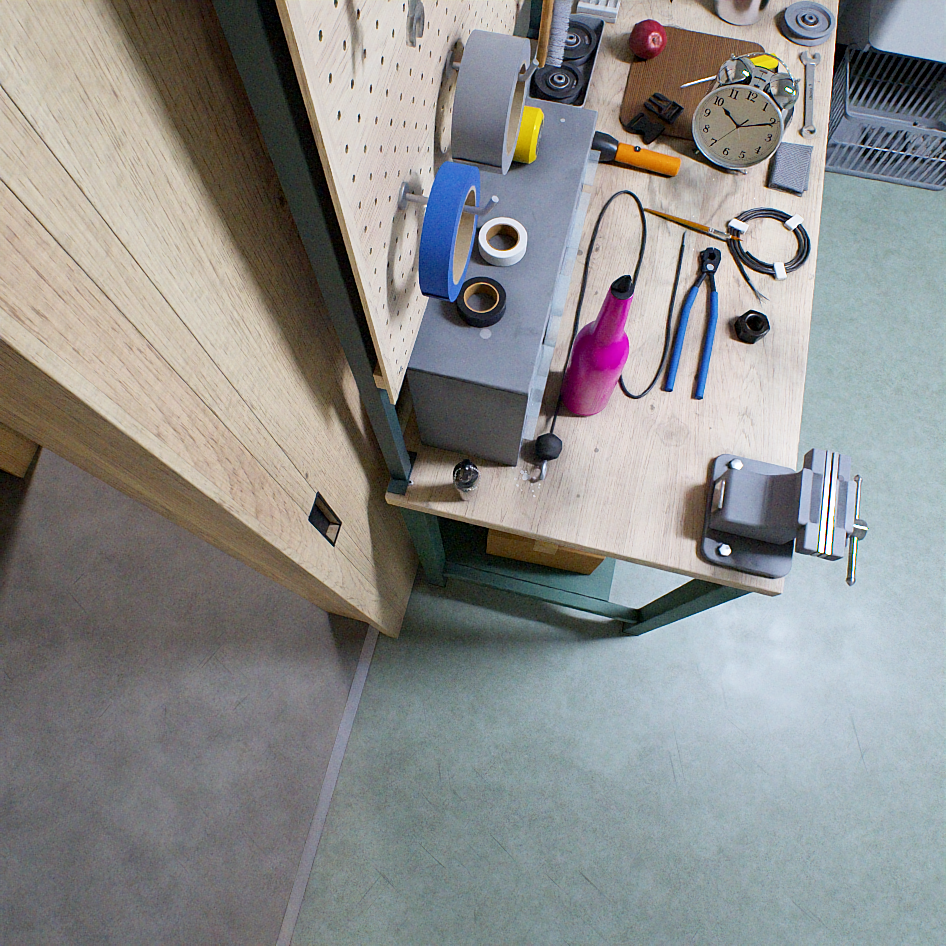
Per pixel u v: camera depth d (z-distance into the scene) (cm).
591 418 104.7
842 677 172.9
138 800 164.8
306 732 169.7
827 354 202.8
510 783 165.6
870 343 204.0
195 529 88.5
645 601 179.6
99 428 39.2
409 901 157.5
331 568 92.1
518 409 82.3
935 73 236.5
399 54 45.9
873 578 181.1
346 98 38.7
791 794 164.2
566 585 163.0
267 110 37.5
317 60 33.9
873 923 155.0
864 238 216.3
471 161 62.2
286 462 65.7
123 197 33.8
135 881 159.1
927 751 167.0
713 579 97.7
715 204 117.5
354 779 166.2
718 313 110.5
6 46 25.2
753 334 106.4
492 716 170.7
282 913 156.8
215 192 42.0
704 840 161.1
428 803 164.3
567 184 87.1
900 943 153.6
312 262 51.2
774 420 104.3
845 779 165.1
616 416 104.7
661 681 173.1
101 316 34.3
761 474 93.9
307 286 60.5
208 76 38.4
